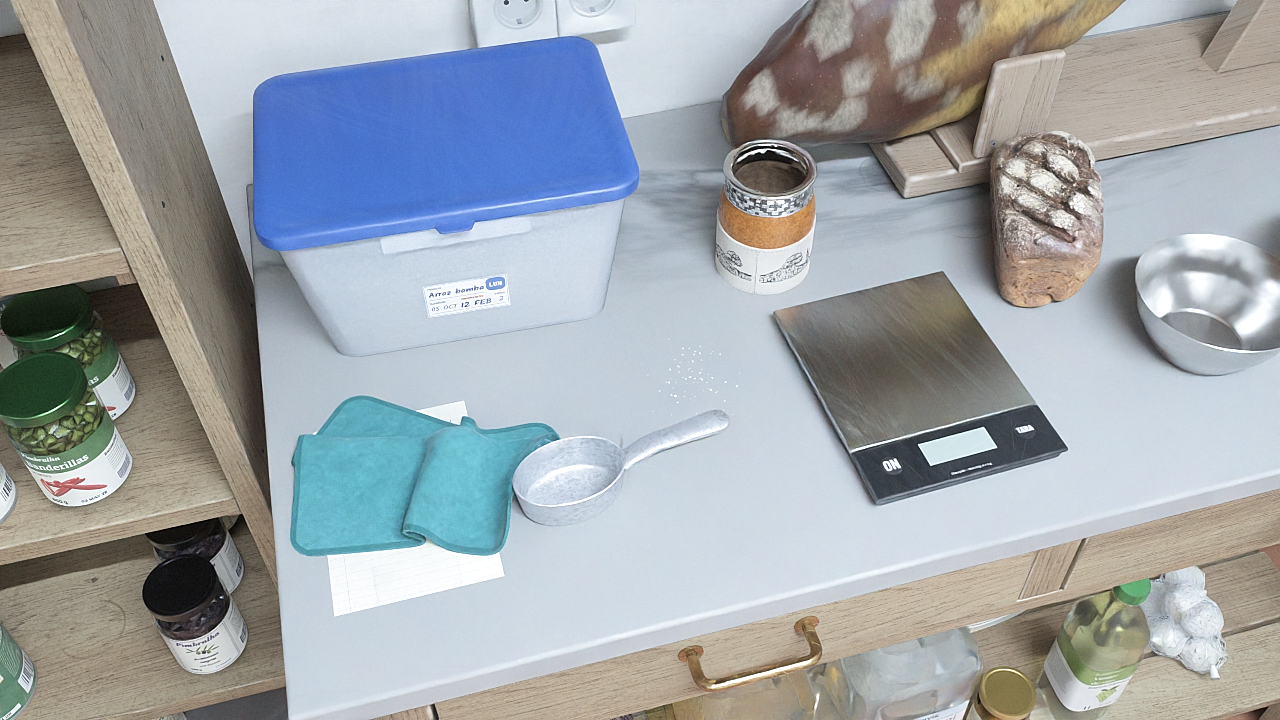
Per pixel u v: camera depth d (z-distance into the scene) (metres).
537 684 0.941
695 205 1.168
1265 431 0.968
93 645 1.325
